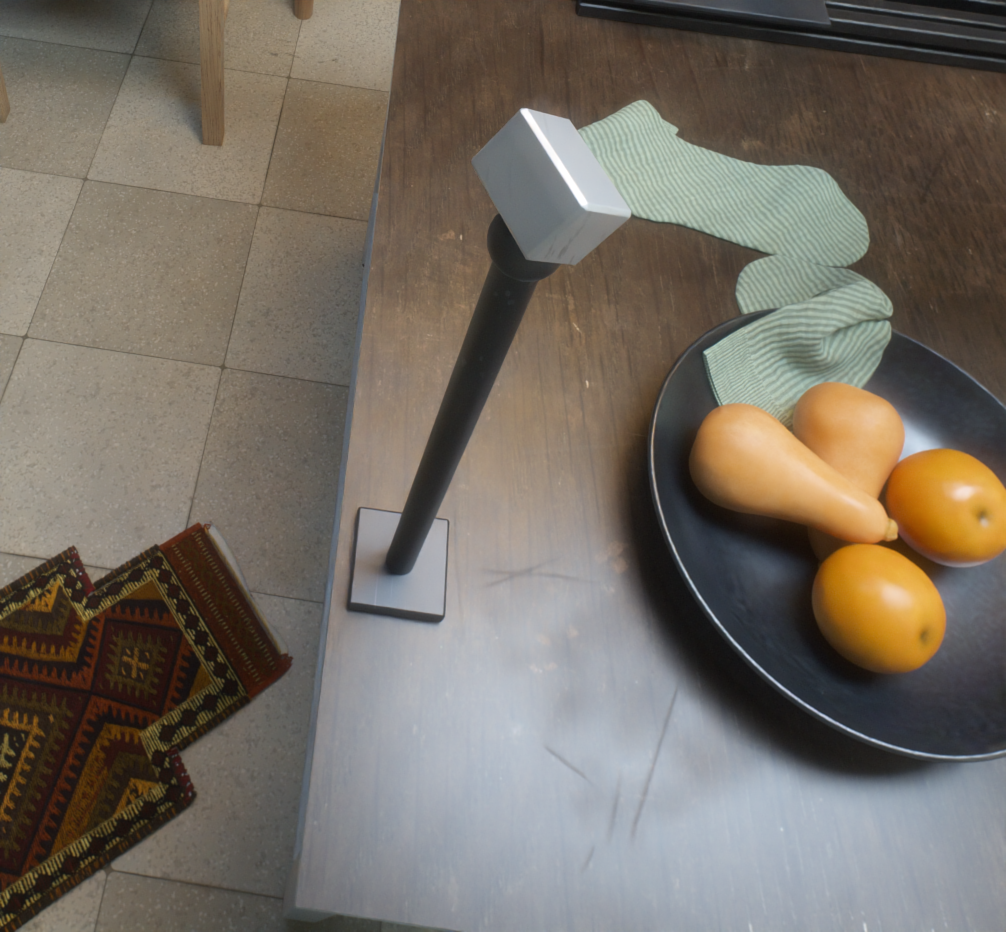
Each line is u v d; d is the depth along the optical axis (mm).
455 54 932
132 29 1932
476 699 581
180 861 1094
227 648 1222
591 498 664
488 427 692
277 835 1116
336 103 1846
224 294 1564
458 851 533
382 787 549
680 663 602
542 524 651
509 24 964
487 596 619
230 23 1964
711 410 692
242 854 1102
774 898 530
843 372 709
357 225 1670
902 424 648
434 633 603
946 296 794
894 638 554
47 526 1314
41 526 1314
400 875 524
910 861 545
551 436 691
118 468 1372
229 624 1241
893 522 598
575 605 619
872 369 707
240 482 1372
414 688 582
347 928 1067
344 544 633
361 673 585
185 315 1534
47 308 1524
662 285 780
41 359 1468
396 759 558
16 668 1191
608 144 851
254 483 1372
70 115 1779
